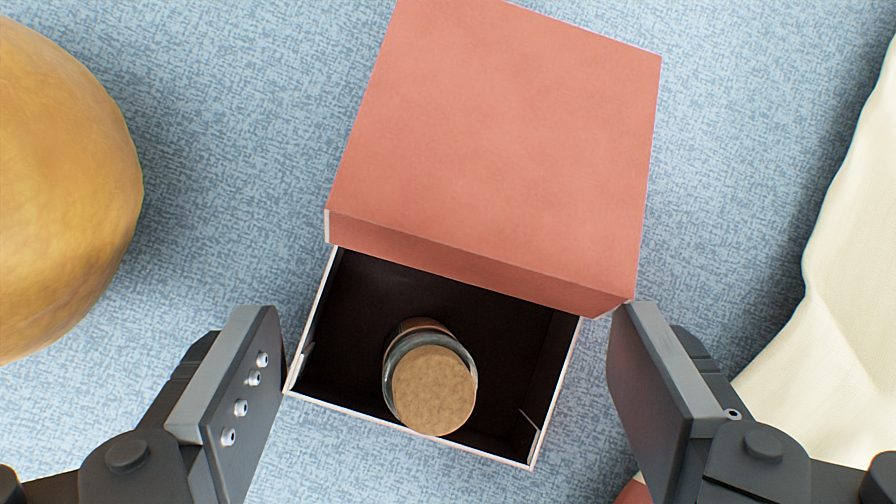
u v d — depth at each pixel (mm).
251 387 103
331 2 142
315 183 141
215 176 138
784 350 138
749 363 140
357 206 107
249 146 139
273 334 116
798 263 156
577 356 149
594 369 149
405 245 113
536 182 116
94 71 135
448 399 94
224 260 139
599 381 149
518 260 110
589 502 149
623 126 125
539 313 146
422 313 143
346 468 142
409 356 99
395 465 143
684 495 89
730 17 154
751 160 154
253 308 113
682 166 152
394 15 123
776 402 139
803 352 137
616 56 131
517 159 117
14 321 93
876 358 141
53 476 81
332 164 142
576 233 114
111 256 108
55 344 134
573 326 130
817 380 137
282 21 140
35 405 134
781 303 155
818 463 83
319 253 141
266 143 140
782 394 139
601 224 116
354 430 142
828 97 157
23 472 133
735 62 154
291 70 141
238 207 139
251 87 139
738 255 154
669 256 152
